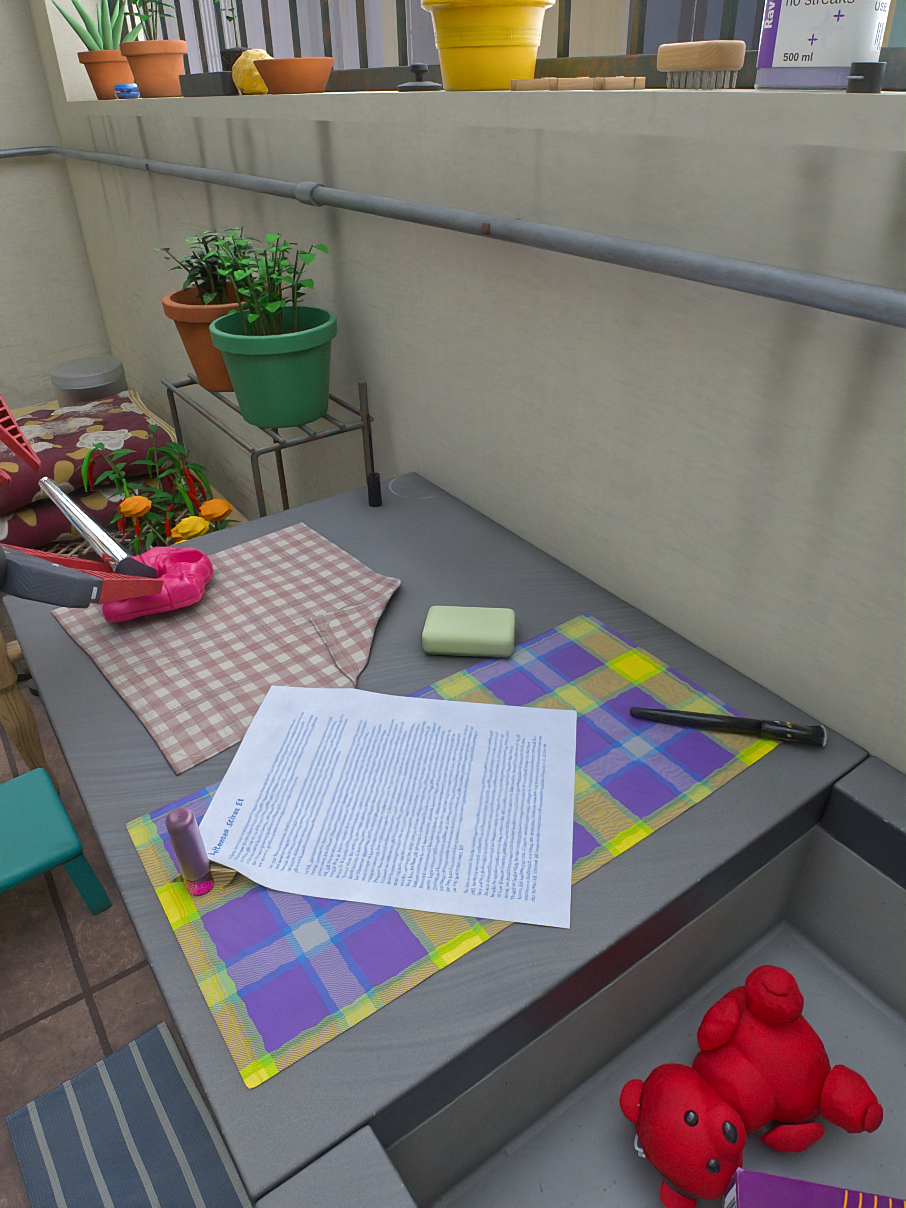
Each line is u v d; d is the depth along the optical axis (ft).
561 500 2.891
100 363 6.567
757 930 2.254
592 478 2.712
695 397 2.235
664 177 2.072
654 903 1.756
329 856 1.877
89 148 6.461
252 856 1.880
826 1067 1.824
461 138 2.675
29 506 5.245
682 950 1.952
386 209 2.954
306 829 1.945
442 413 3.356
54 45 6.347
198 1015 1.562
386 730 2.237
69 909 4.568
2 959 4.302
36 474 5.055
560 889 1.788
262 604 2.789
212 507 3.554
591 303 2.443
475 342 2.999
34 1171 3.408
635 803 1.996
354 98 3.112
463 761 2.129
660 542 2.544
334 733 2.231
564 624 2.649
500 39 2.569
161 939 1.705
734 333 2.060
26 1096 3.697
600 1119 1.921
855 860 2.054
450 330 3.107
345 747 2.184
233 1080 1.456
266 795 2.041
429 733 2.223
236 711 2.317
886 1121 1.890
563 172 2.354
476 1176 1.820
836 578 2.052
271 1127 1.387
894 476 1.832
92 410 5.888
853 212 1.705
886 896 2.006
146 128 5.182
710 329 2.117
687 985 2.108
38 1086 3.736
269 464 5.343
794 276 1.745
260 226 4.224
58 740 2.241
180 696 2.380
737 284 1.861
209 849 1.891
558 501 2.907
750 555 2.261
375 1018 1.552
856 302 1.638
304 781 2.080
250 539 3.191
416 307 3.250
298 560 3.036
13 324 7.662
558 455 2.820
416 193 2.989
